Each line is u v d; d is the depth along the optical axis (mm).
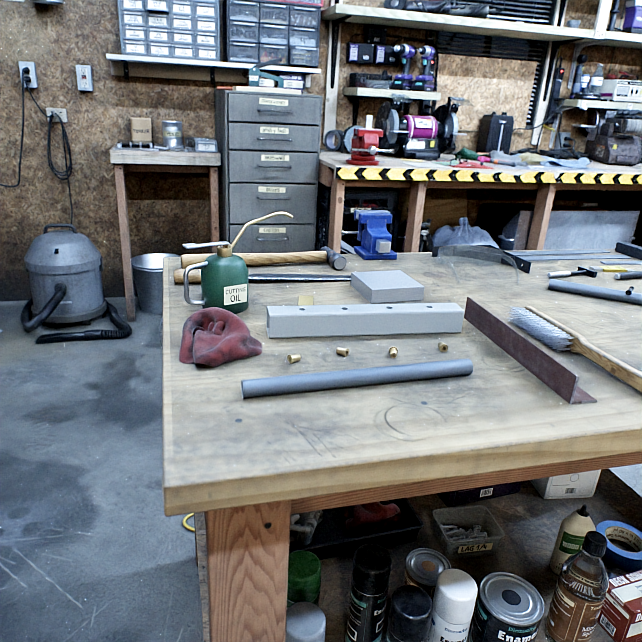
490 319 831
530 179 2649
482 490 1346
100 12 2621
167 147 2637
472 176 2565
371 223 1228
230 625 628
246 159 2513
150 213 3030
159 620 1251
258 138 2464
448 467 567
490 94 3259
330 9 2681
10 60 2601
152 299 2916
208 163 2609
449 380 703
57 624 1229
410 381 694
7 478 1671
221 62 2625
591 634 966
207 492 501
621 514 1341
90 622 1238
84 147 2822
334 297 974
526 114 3366
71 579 1342
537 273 1186
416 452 554
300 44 2724
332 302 949
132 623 1241
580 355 796
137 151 2509
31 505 1570
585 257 1327
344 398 646
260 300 940
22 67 2580
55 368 2332
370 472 542
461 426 603
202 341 731
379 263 1194
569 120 3468
